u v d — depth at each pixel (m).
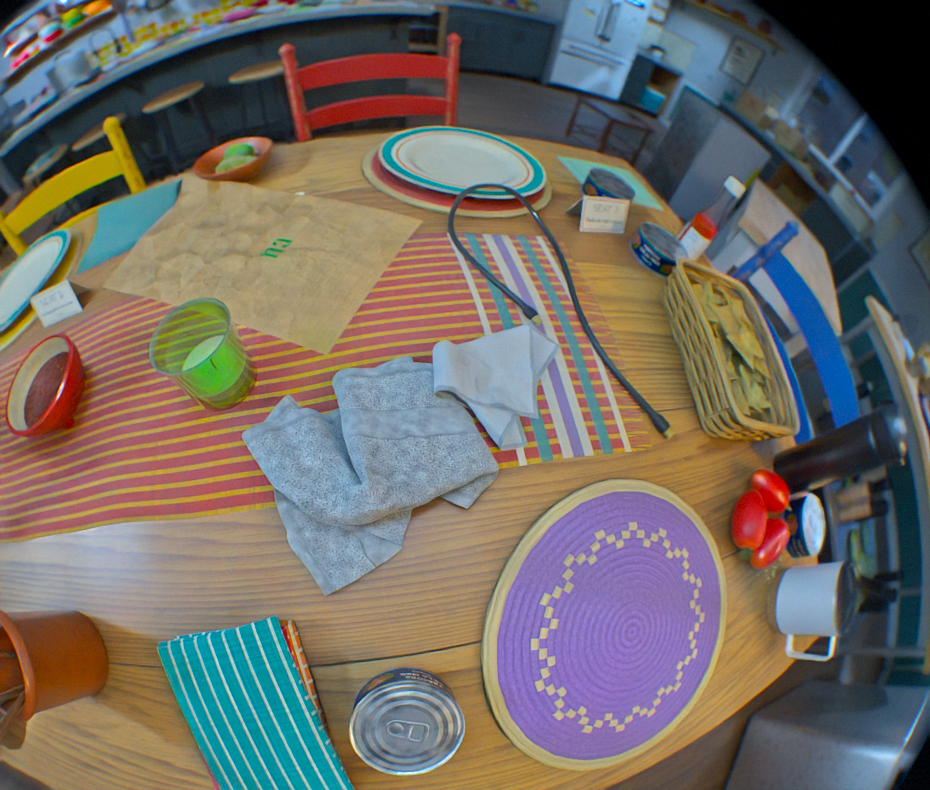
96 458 0.315
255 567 0.294
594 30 1.199
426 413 0.299
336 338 0.344
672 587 0.280
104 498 0.305
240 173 0.389
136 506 0.303
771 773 0.503
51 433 0.324
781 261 0.332
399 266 0.369
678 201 1.387
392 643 0.279
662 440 0.323
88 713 0.248
